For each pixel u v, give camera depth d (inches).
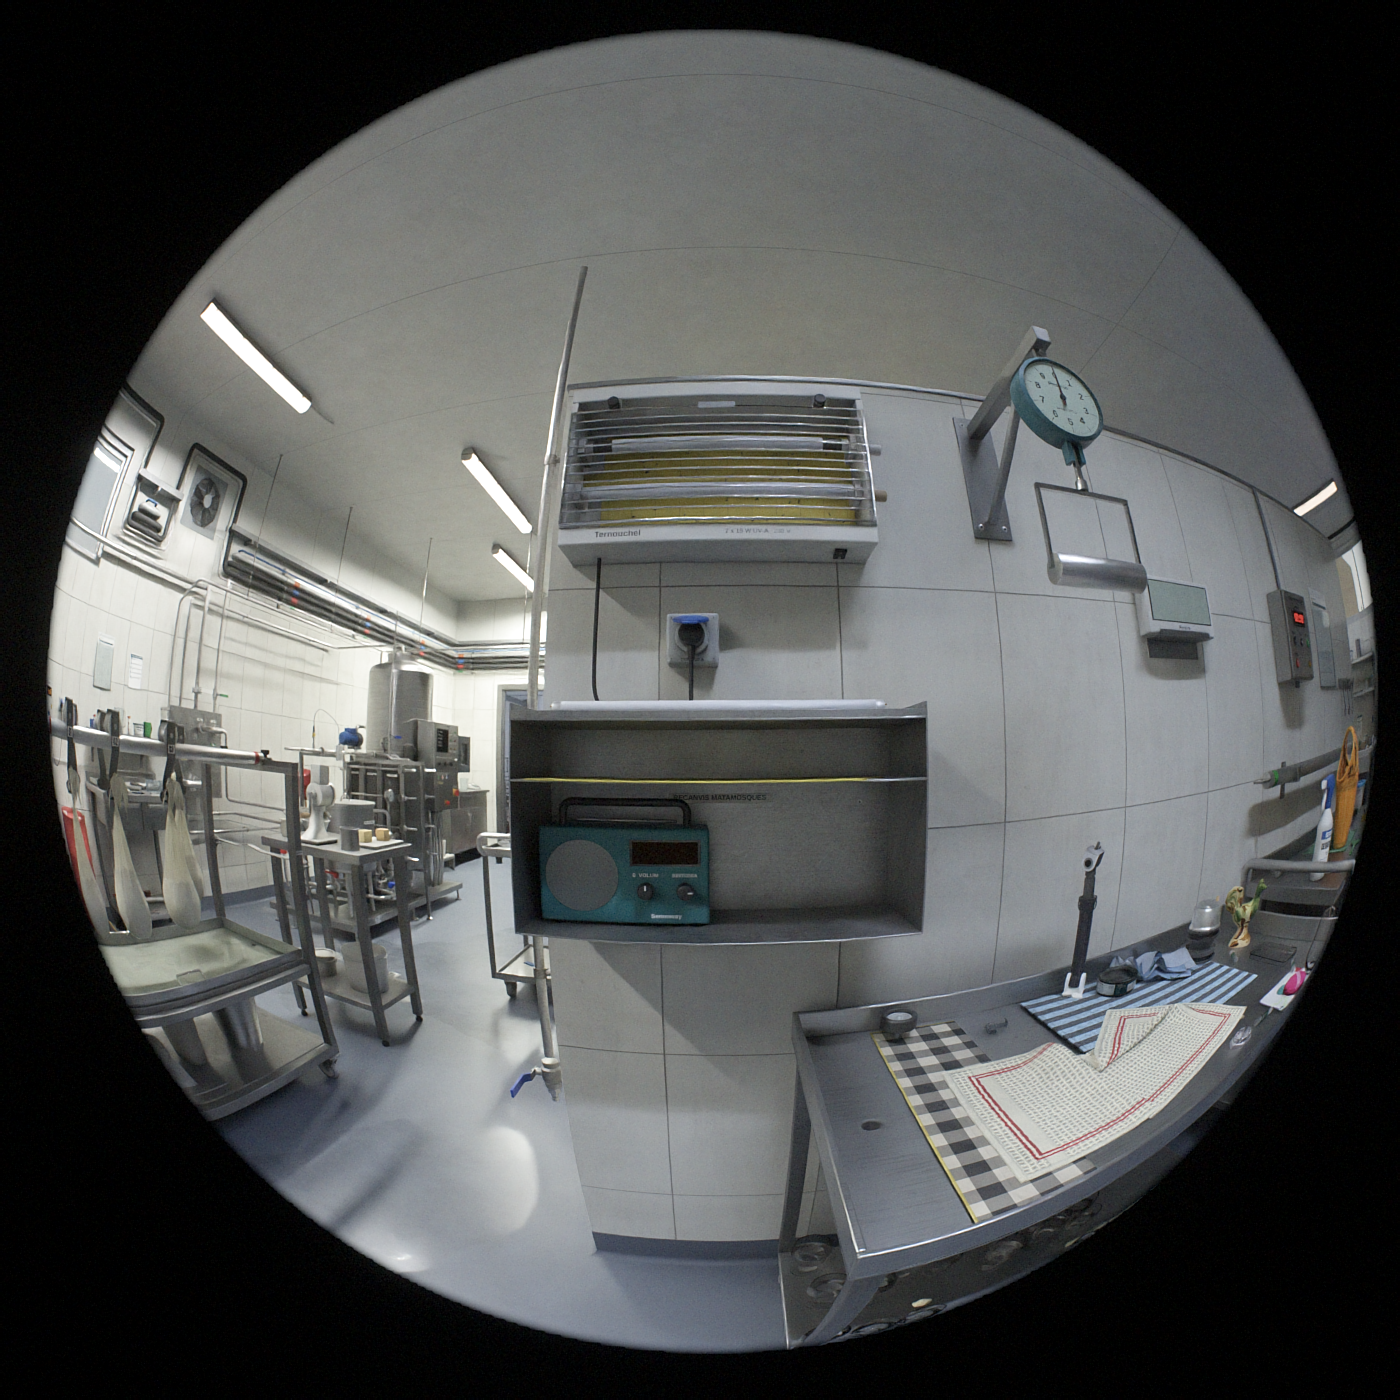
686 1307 22.94
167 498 88.99
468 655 302.47
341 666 197.00
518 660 301.57
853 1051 30.64
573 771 37.97
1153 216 35.77
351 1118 46.31
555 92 36.94
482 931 152.68
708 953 36.45
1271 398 67.38
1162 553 38.97
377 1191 31.79
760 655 38.65
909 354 110.69
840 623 38.78
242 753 56.42
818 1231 32.52
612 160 57.42
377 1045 71.29
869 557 39.28
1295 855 33.84
